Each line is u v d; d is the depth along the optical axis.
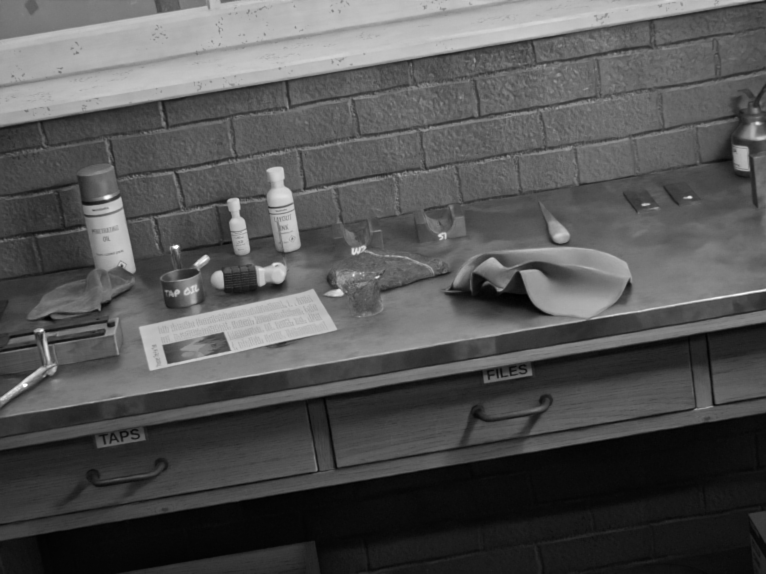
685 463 3.389
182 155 3.161
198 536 3.377
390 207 3.210
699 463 3.391
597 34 3.139
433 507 3.387
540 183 3.212
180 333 2.749
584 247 2.846
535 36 3.104
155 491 2.619
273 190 3.056
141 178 3.169
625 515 3.414
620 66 3.158
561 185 3.216
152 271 3.100
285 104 3.145
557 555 3.430
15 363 2.690
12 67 3.299
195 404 2.534
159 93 3.096
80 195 3.172
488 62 3.143
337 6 3.300
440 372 2.541
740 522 3.431
